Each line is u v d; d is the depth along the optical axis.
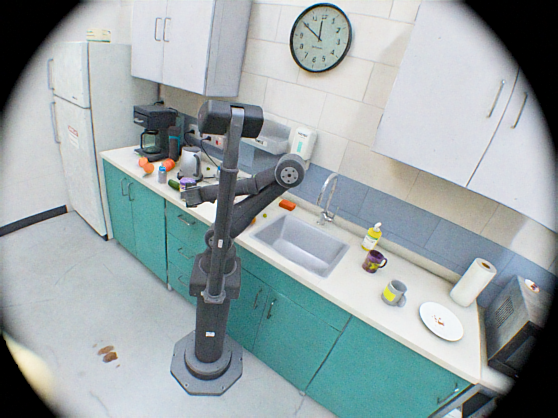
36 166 2.082
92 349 1.473
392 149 1.000
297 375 1.437
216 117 0.636
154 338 1.648
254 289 1.370
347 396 1.268
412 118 0.920
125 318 1.717
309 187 1.630
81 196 2.193
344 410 1.323
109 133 1.876
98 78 1.617
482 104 0.775
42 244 2.079
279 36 1.386
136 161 1.800
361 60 1.209
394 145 0.991
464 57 0.752
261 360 1.588
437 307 1.111
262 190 0.922
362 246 1.432
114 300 1.816
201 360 1.452
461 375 0.858
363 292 1.127
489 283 1.220
